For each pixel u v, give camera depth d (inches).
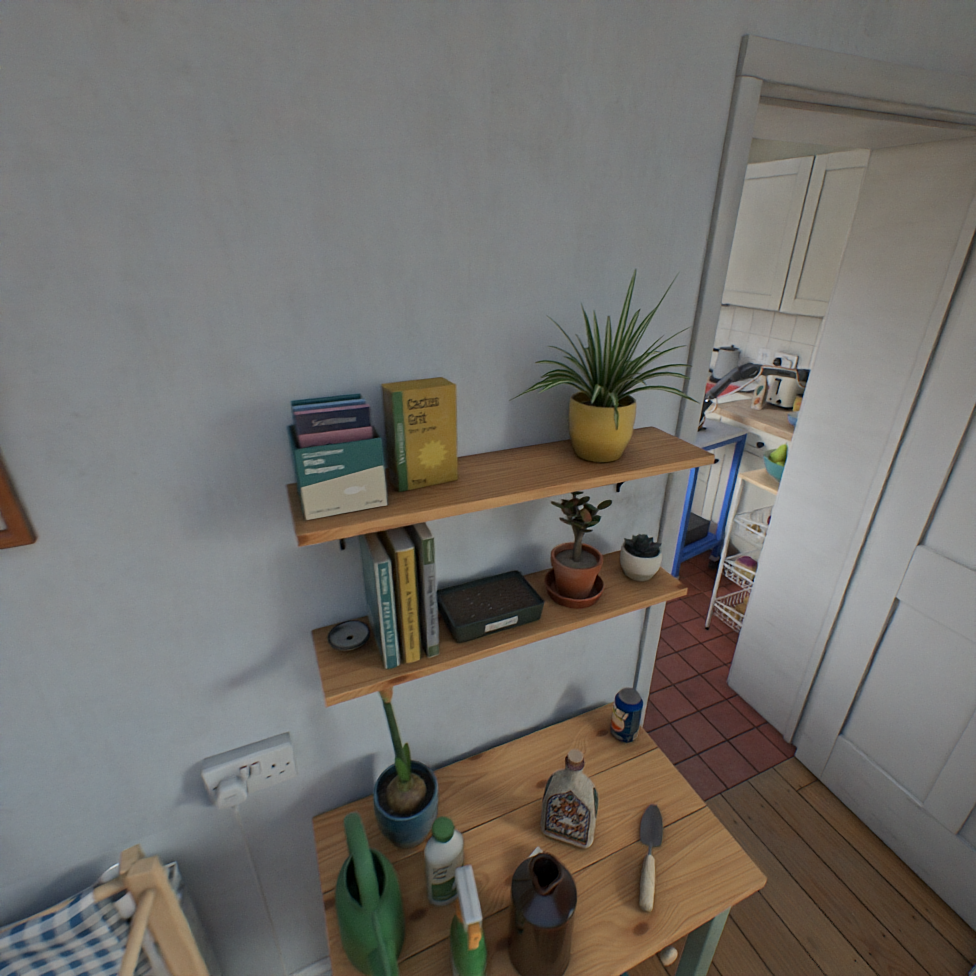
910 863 63.86
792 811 70.54
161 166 23.23
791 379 112.03
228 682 34.82
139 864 26.70
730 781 74.41
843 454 65.44
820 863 64.69
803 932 58.27
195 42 22.11
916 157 53.54
